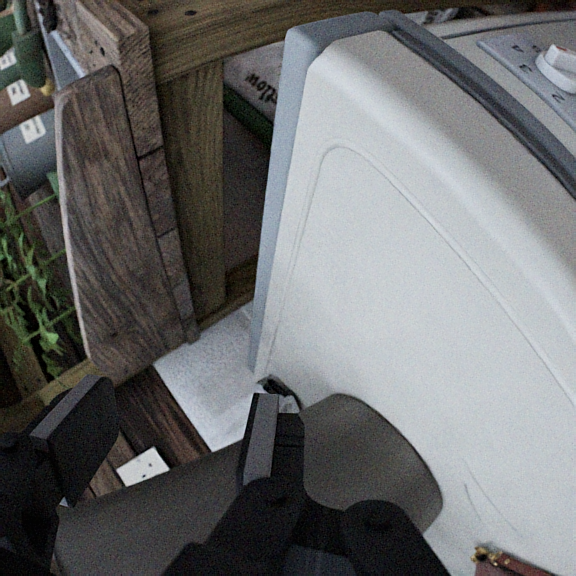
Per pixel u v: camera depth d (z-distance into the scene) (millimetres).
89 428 100
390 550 57
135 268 460
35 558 60
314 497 290
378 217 209
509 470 212
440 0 397
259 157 1009
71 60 377
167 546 263
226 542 59
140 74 263
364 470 302
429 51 183
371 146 184
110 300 476
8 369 726
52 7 329
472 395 214
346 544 61
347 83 174
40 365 709
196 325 718
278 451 92
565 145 175
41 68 563
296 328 399
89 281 419
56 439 83
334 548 63
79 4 254
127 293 490
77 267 387
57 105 245
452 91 172
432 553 55
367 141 184
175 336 693
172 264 508
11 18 569
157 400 743
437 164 158
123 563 251
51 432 83
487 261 160
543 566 217
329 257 274
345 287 277
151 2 285
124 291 482
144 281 495
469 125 162
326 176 227
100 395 109
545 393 161
